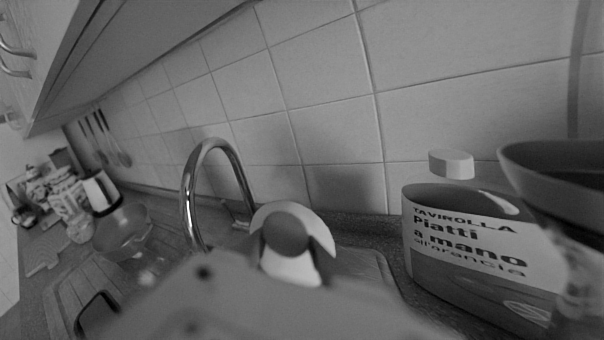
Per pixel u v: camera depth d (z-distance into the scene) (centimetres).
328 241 12.7
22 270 59.9
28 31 23.1
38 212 109.1
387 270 24.3
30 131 82.3
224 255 7.9
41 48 21.8
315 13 27.5
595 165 10.5
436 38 19.8
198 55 44.5
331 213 35.5
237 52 38.3
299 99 34.0
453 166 15.9
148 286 40.1
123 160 82.2
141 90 63.9
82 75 33.4
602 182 10.3
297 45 30.9
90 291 43.5
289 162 39.7
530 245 14.6
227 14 32.1
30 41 24.0
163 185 79.2
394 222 27.7
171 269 42.1
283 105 36.3
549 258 14.5
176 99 54.8
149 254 50.0
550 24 16.2
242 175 35.1
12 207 106.1
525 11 16.4
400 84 23.7
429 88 21.7
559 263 14.4
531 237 14.4
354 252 29.0
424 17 19.9
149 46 33.3
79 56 22.6
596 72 16.2
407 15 20.8
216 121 48.5
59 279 50.2
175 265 42.8
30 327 37.3
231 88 42.3
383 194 29.6
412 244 20.2
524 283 15.6
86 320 32.9
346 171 32.7
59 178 83.7
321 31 27.9
